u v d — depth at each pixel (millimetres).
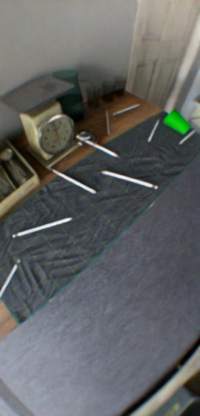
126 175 483
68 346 888
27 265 378
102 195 455
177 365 809
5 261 378
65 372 809
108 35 409
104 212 436
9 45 264
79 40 374
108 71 578
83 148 522
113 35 419
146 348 890
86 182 469
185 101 1473
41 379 772
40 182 464
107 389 764
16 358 819
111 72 594
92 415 669
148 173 489
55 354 859
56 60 397
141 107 637
